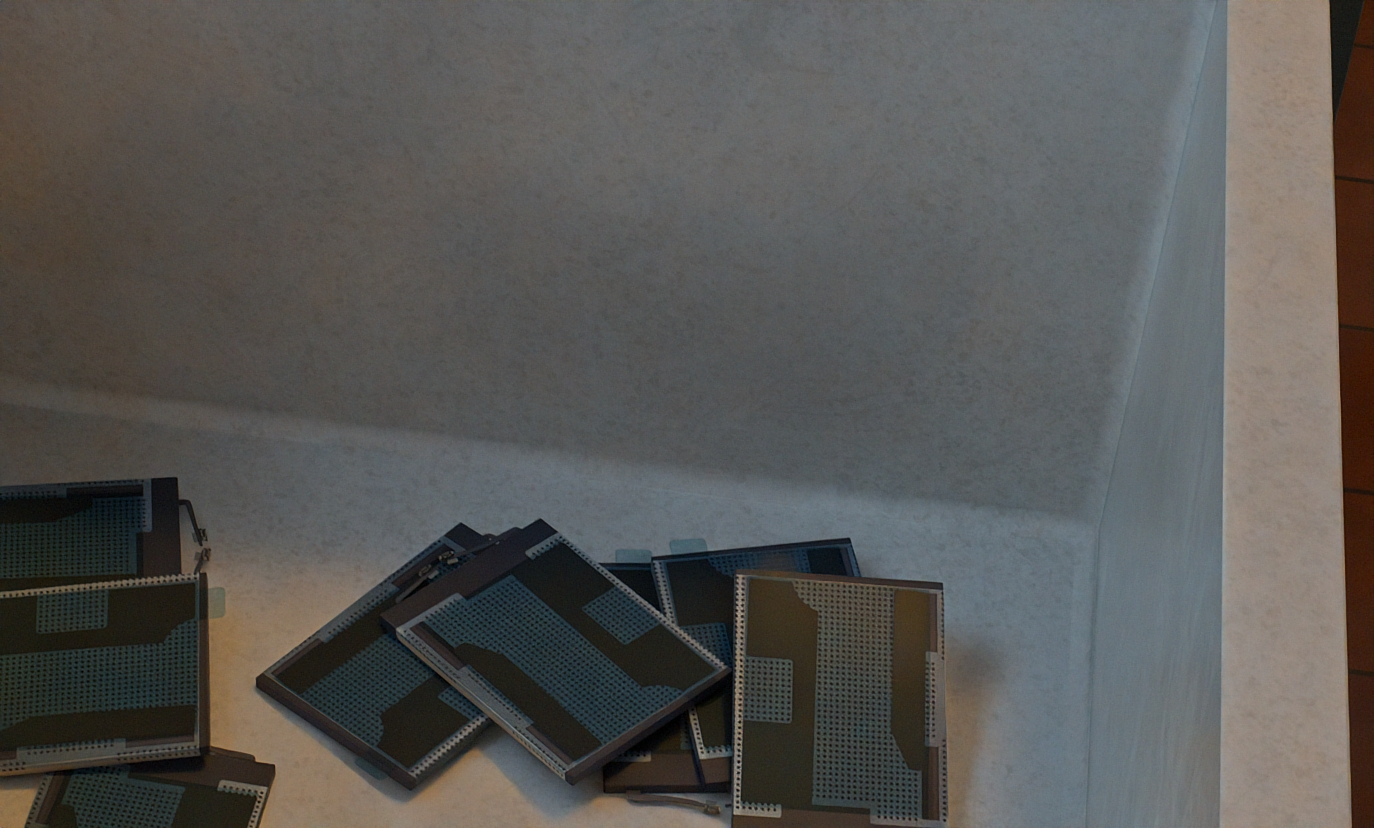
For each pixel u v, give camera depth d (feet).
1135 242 3.376
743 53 3.262
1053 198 3.348
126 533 3.469
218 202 3.430
